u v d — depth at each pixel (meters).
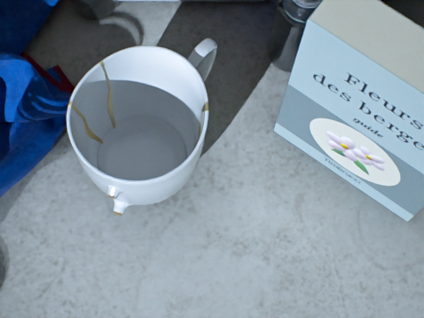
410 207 0.551
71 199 0.569
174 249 0.562
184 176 0.505
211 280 0.556
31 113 0.560
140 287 0.553
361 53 0.430
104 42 0.607
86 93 0.512
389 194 0.555
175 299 0.551
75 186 0.572
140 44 0.608
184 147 0.567
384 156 0.512
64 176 0.574
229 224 0.569
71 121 0.494
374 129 0.490
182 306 0.550
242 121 0.593
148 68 0.523
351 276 0.562
